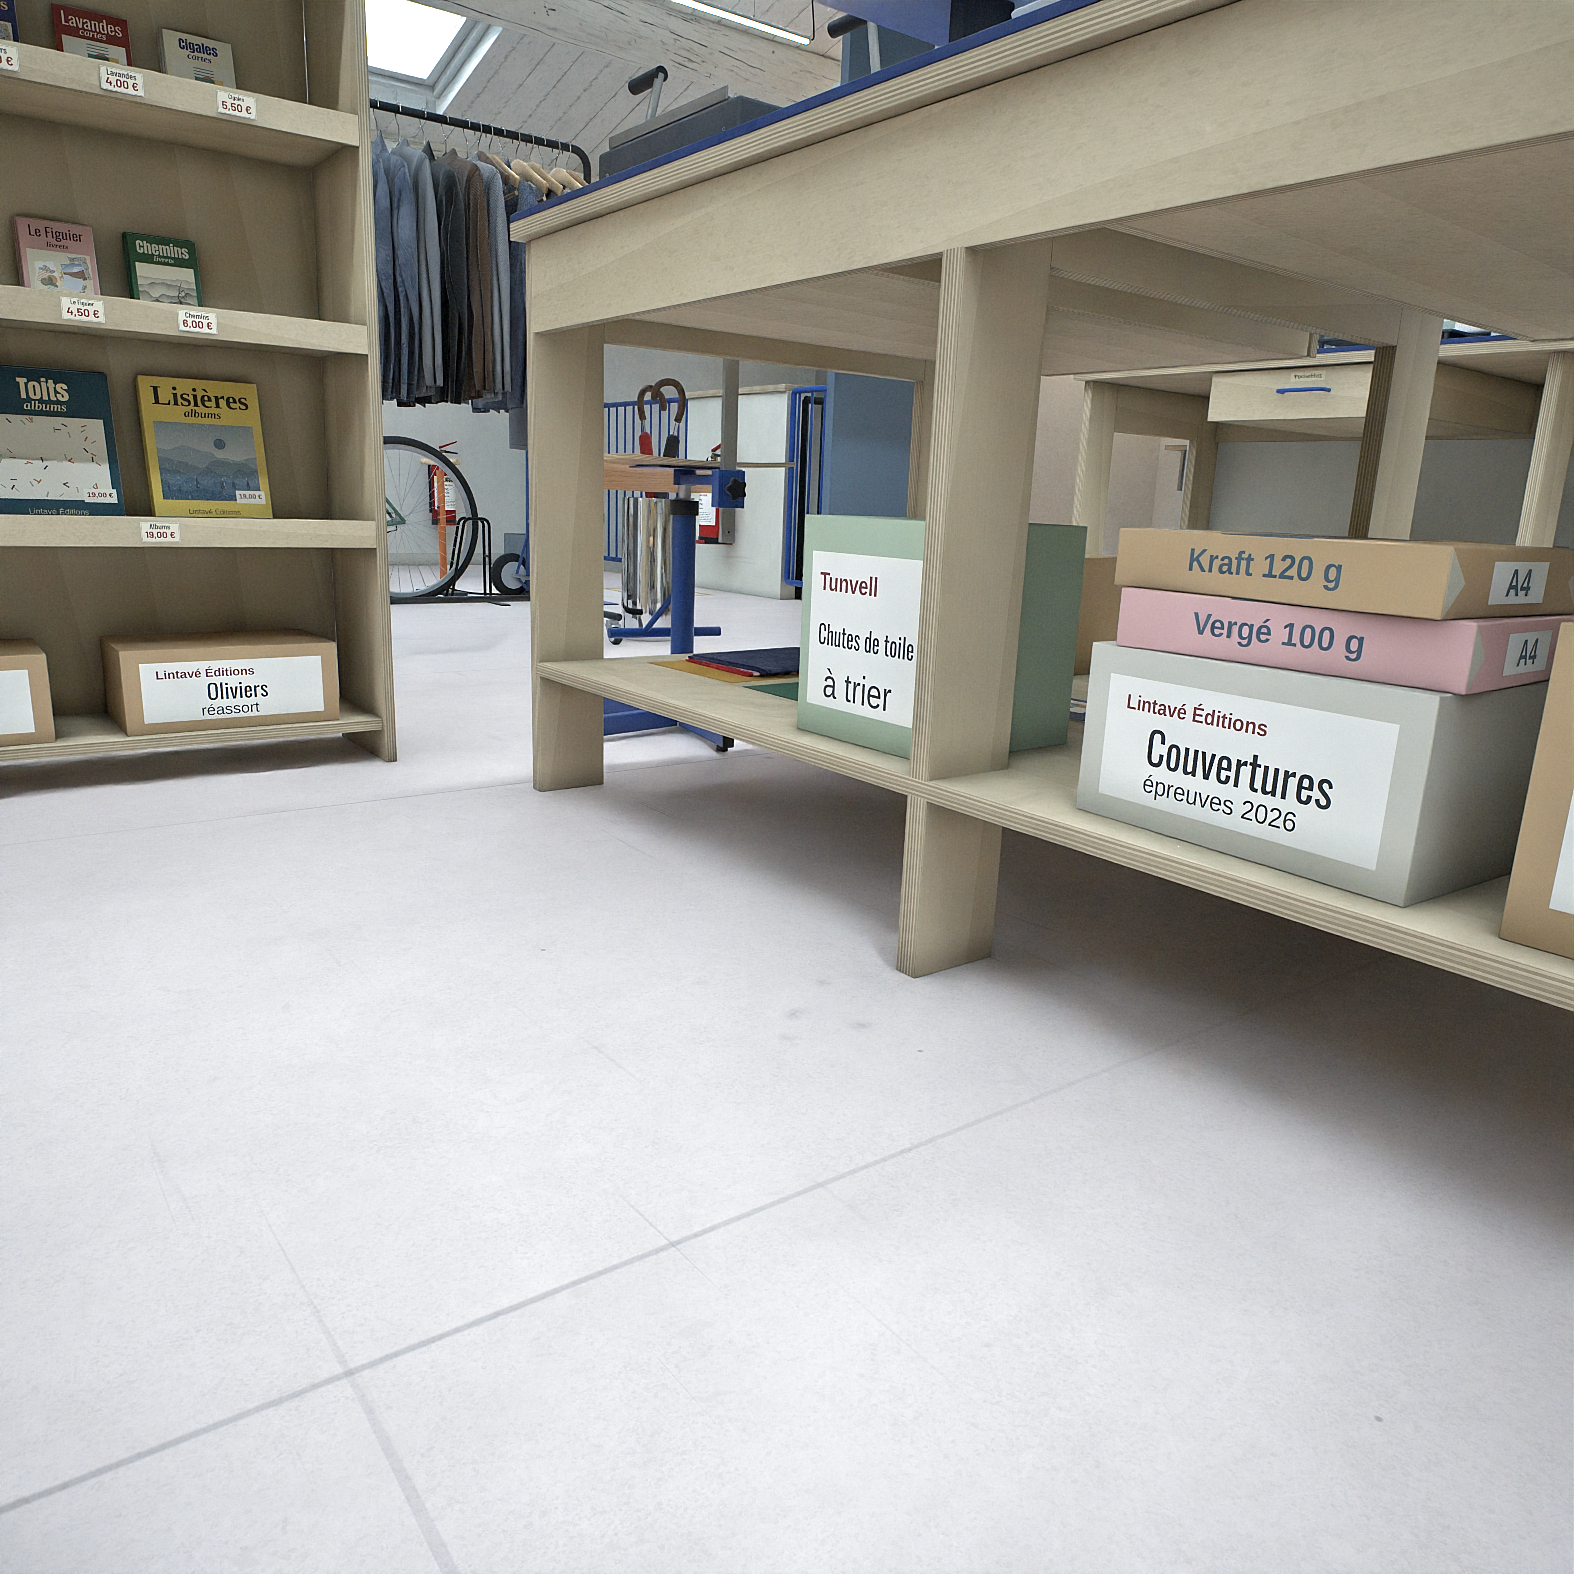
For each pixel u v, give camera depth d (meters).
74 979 1.174
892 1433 0.643
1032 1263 0.793
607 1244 0.795
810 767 2.234
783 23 5.357
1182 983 1.277
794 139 1.225
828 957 1.311
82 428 1.912
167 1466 0.601
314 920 1.359
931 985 1.245
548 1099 0.981
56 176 1.874
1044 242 1.139
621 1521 0.580
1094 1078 1.055
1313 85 0.809
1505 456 3.159
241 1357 0.678
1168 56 0.894
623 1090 1.001
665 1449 0.626
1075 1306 0.752
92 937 1.282
